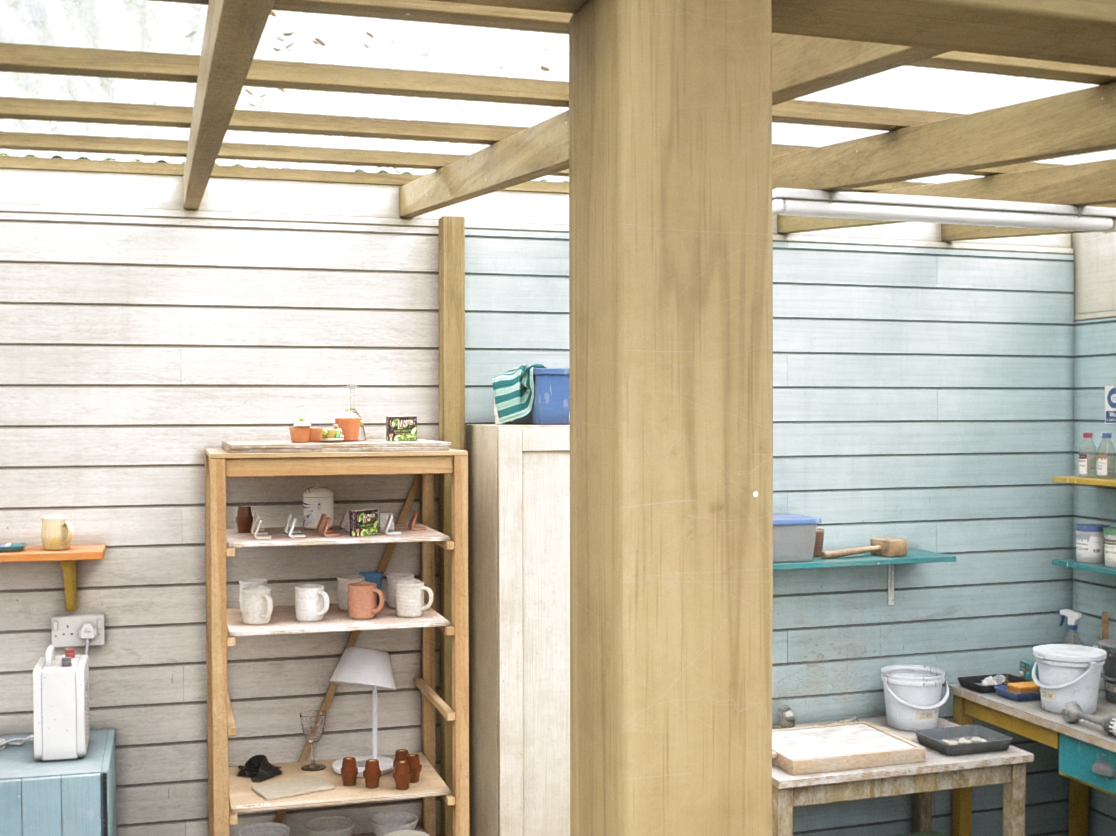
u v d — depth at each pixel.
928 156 2.364
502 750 3.684
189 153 2.765
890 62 1.322
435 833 3.998
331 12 1.580
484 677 3.845
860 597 4.477
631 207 0.511
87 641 3.680
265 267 3.873
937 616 4.570
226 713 3.361
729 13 0.523
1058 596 4.722
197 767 3.826
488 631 3.793
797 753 3.870
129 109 2.616
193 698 3.821
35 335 3.681
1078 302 4.719
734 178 0.524
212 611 3.348
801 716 4.415
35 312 3.680
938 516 4.566
